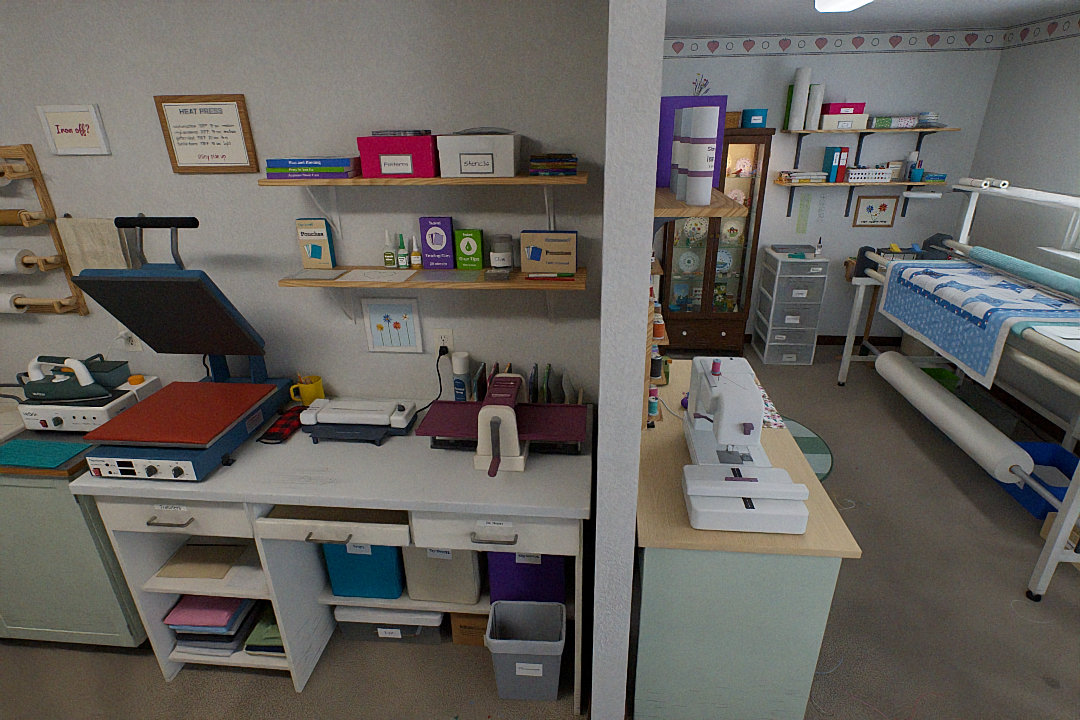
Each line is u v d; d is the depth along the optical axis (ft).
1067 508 6.890
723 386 5.648
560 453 5.693
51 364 6.073
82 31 5.637
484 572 6.948
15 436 6.175
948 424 9.477
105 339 6.999
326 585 6.901
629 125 3.547
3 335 7.116
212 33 5.532
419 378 6.797
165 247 6.450
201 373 7.059
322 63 5.544
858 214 14.480
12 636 6.728
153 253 6.492
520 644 5.791
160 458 5.211
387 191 5.968
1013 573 7.877
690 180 4.178
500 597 6.494
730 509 5.021
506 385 5.616
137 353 7.034
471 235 5.900
